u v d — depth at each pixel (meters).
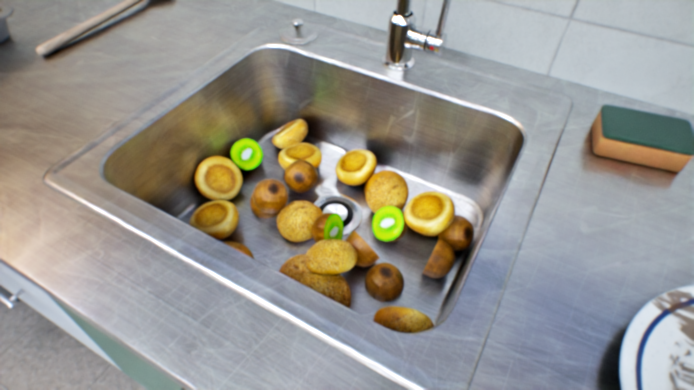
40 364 1.288
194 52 0.734
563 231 0.485
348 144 0.810
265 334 0.402
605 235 0.481
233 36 0.771
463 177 0.723
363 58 0.721
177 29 0.787
